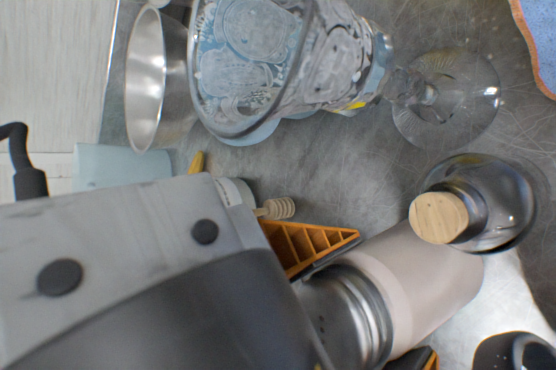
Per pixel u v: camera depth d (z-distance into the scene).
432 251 0.136
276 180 0.299
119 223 0.058
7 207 0.050
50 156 0.541
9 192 0.544
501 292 0.155
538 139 0.144
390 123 0.205
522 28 0.129
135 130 0.449
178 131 0.372
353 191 0.228
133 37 0.434
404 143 0.197
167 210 0.065
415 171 0.191
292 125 0.282
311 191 0.262
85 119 0.537
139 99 0.474
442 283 0.127
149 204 0.064
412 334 0.108
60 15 0.423
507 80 0.154
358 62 0.086
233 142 0.258
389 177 0.205
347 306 0.099
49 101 0.486
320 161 0.254
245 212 0.094
